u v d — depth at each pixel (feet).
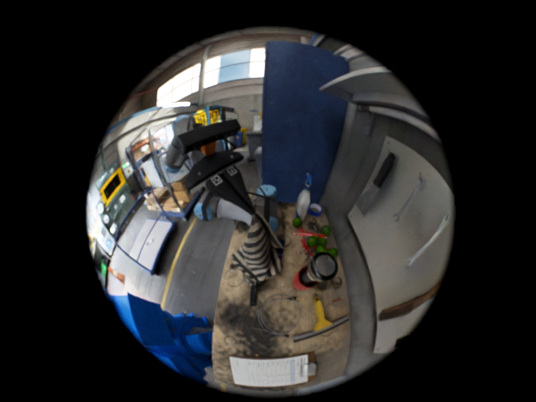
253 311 1.029
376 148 0.795
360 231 1.123
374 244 0.854
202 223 5.471
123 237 3.390
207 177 0.620
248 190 7.761
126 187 3.877
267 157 1.932
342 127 1.359
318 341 0.679
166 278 3.028
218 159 0.660
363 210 0.958
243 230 1.912
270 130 1.567
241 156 0.777
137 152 4.585
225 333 0.756
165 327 0.541
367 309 0.651
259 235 0.894
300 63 0.583
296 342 0.713
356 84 0.303
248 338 0.751
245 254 1.169
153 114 4.283
